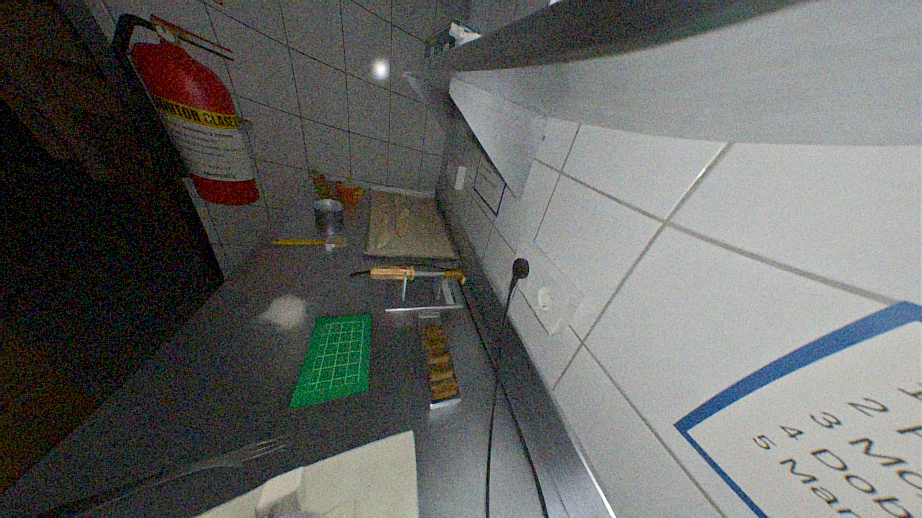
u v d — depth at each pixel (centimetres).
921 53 8.9
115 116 140.3
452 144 112.2
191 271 162.8
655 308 29.7
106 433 36.0
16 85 202.7
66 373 116.9
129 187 154.5
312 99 100.9
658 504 30.3
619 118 24.8
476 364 56.2
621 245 33.5
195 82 80.6
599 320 36.3
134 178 152.9
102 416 37.2
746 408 24.1
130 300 142.4
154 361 42.2
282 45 92.1
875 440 20.4
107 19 84.0
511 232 60.3
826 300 21.4
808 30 7.7
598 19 11.1
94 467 34.0
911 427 19.7
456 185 95.6
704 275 26.2
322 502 31.2
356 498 32.0
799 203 22.3
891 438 20.1
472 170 87.0
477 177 81.7
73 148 198.4
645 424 30.9
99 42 85.5
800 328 22.1
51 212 177.5
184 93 80.2
